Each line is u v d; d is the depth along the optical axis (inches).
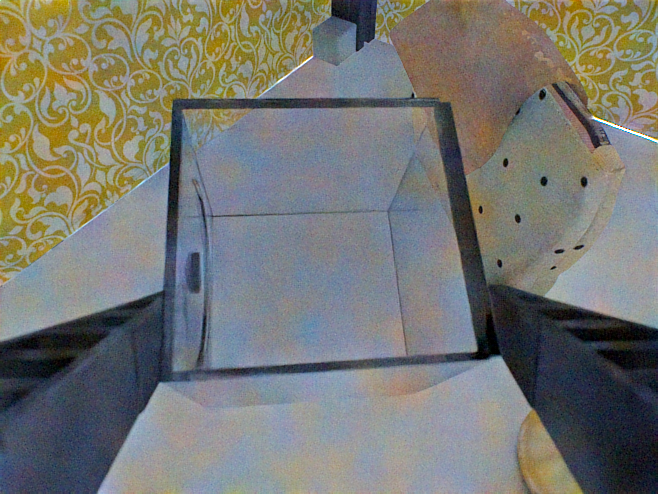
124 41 15.50
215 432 12.99
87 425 3.37
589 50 19.66
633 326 4.02
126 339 4.02
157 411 13.32
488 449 12.75
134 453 12.65
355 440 12.88
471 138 14.11
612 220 17.63
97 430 3.51
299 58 23.36
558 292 15.73
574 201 11.18
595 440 3.27
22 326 14.90
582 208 10.93
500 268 13.89
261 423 13.14
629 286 15.89
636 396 2.82
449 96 14.58
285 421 13.17
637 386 2.90
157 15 16.05
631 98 19.88
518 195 12.66
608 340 4.06
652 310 15.34
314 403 13.48
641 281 16.01
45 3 13.12
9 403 3.03
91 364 3.44
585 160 10.59
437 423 13.16
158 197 18.23
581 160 10.70
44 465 2.87
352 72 23.30
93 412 3.46
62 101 14.72
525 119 12.39
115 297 15.54
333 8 23.52
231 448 12.74
